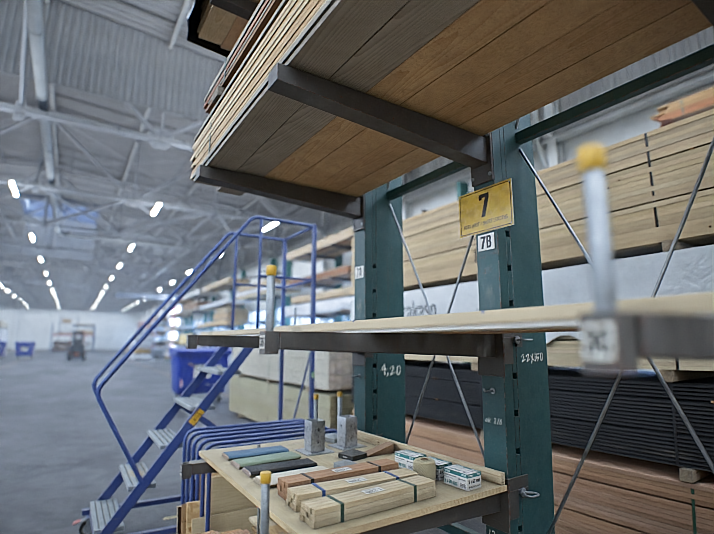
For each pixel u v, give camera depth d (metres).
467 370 3.977
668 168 2.670
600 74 1.468
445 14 1.206
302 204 2.595
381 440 2.319
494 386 1.807
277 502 1.498
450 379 4.228
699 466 2.413
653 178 2.745
